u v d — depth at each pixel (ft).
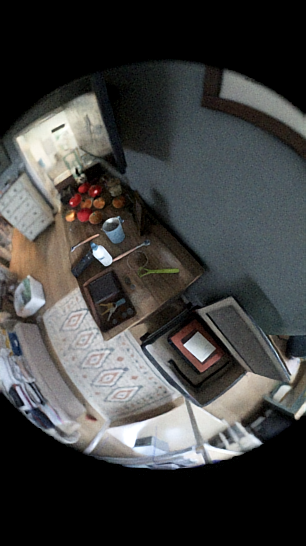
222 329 1.314
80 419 1.583
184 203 1.312
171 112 0.505
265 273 0.863
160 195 1.615
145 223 1.983
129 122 0.874
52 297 4.165
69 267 4.754
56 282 4.457
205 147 0.624
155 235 1.881
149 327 3.856
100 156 0.957
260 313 1.140
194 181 0.972
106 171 3.065
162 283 1.587
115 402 2.490
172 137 0.743
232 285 1.416
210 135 0.512
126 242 1.841
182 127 0.592
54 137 4.898
